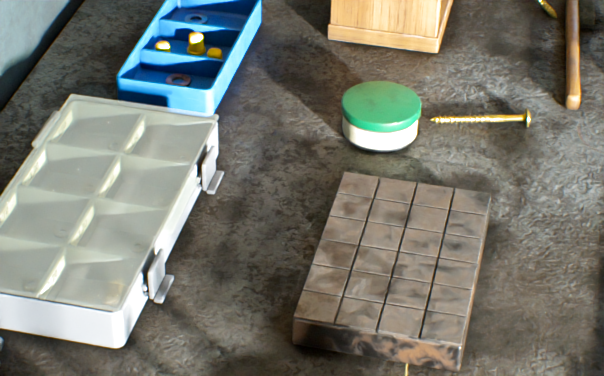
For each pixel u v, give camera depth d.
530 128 0.991
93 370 0.783
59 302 0.825
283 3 1.140
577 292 0.843
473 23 1.116
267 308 0.828
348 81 1.041
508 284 0.849
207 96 0.986
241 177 0.938
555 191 0.928
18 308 0.796
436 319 0.788
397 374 0.783
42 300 0.789
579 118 1.002
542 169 0.949
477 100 1.021
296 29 1.105
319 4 1.140
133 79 0.995
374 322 0.786
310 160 0.955
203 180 0.901
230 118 0.998
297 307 0.796
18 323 0.803
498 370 0.786
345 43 1.088
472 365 0.789
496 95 1.027
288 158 0.957
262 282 0.848
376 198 0.883
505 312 0.827
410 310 0.795
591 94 1.029
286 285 0.846
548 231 0.892
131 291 0.797
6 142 0.970
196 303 0.831
